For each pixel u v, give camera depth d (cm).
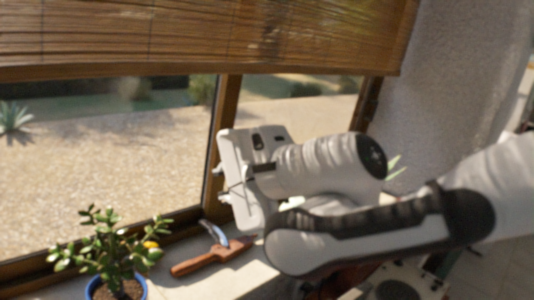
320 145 41.8
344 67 92.8
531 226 25.4
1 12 34.3
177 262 79.9
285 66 75.3
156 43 51.9
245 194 55.1
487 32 99.4
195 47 57.3
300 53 77.6
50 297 61.0
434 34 112.4
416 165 127.1
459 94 110.8
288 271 36.0
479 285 207.5
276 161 46.3
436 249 27.5
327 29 80.5
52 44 40.7
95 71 46.4
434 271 140.0
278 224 36.7
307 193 45.9
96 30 44.1
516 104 249.0
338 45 86.7
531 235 283.2
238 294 73.4
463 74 108.3
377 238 30.3
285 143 51.0
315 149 42.0
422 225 27.9
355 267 102.2
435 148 120.7
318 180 41.7
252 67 68.4
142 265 47.1
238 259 85.0
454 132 114.5
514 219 25.4
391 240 29.6
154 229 58.3
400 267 122.5
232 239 92.5
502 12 94.4
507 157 26.9
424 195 28.8
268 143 48.7
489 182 26.4
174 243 89.4
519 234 26.5
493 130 111.5
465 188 26.8
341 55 90.1
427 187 30.2
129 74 50.5
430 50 114.8
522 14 90.1
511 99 119.6
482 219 25.3
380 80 128.2
